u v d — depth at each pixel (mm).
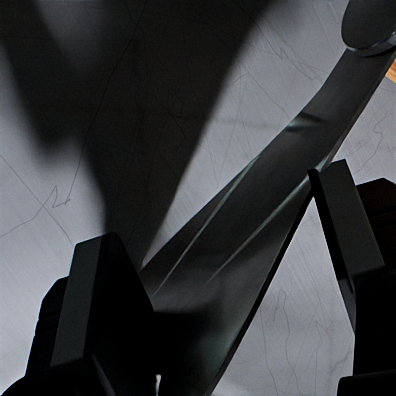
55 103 147
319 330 192
